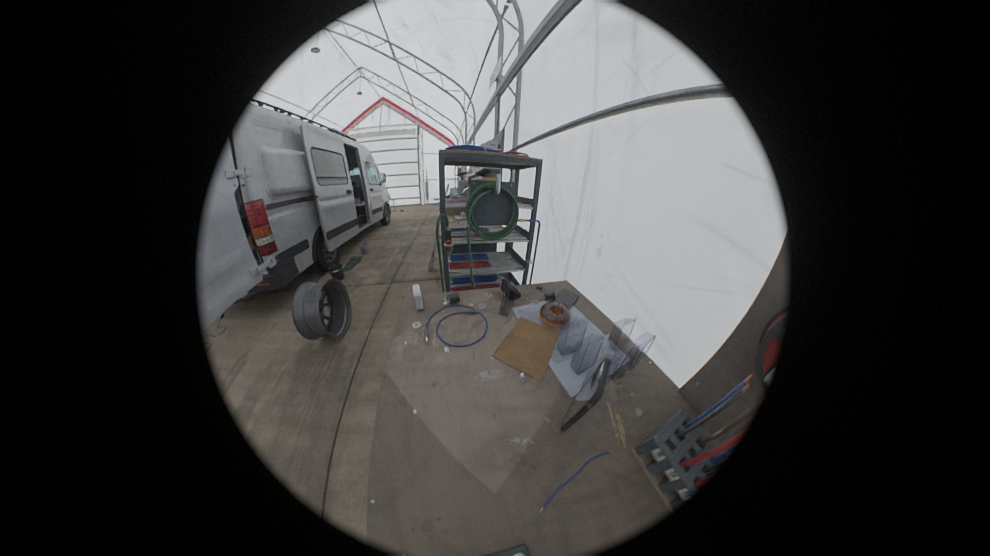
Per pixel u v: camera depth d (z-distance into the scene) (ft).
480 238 3.536
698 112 1.022
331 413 2.561
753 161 0.656
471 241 3.438
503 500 0.530
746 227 0.903
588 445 0.753
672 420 0.611
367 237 14.127
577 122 2.695
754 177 0.699
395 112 27.029
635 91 1.692
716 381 0.661
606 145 2.603
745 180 0.804
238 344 2.914
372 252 10.900
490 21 4.642
